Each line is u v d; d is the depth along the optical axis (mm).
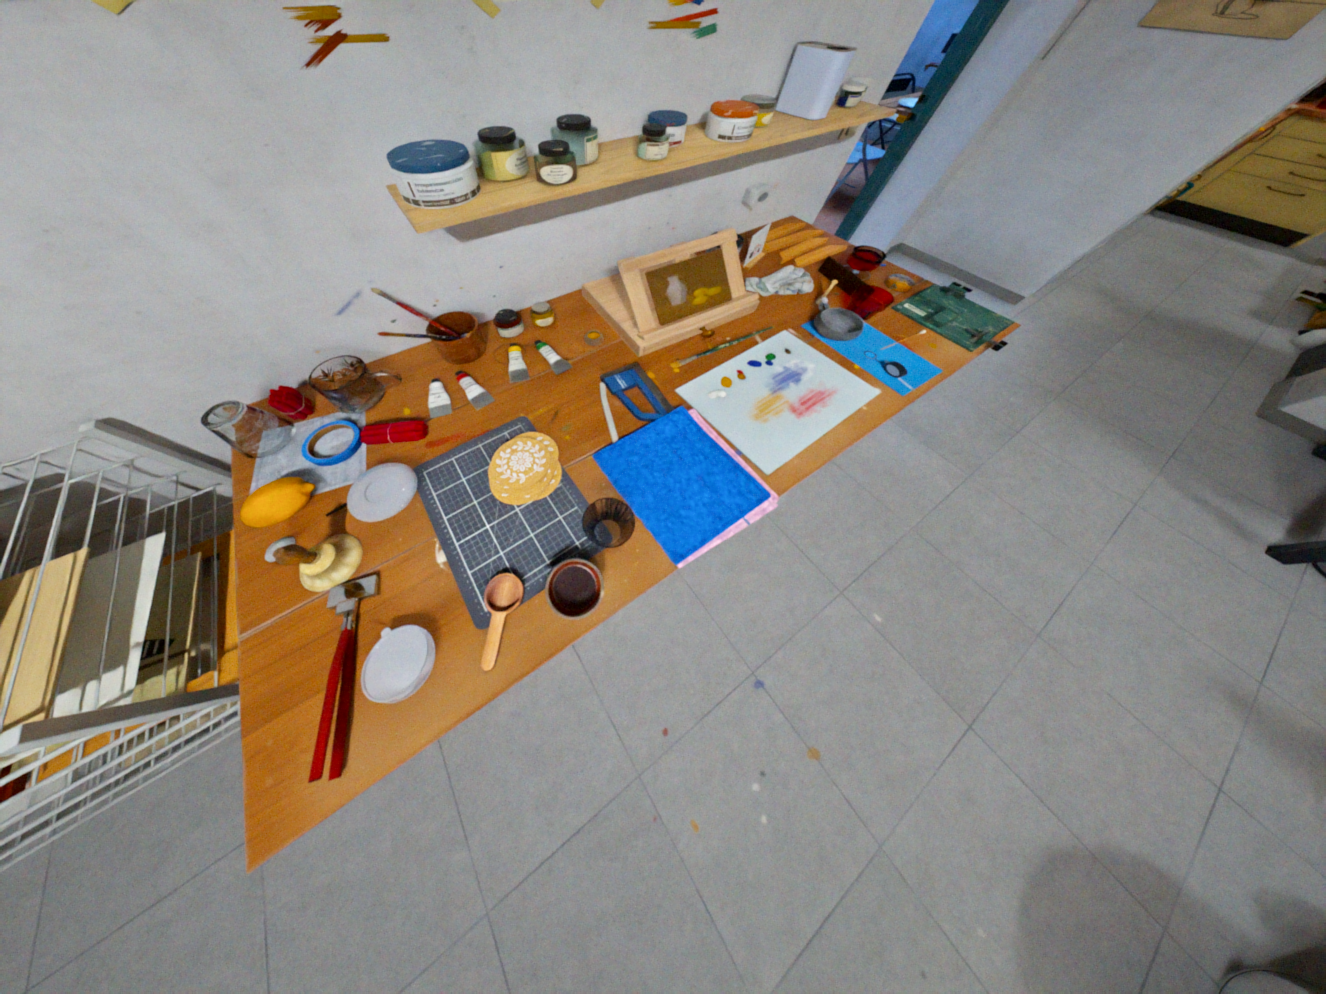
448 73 620
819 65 888
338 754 488
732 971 751
